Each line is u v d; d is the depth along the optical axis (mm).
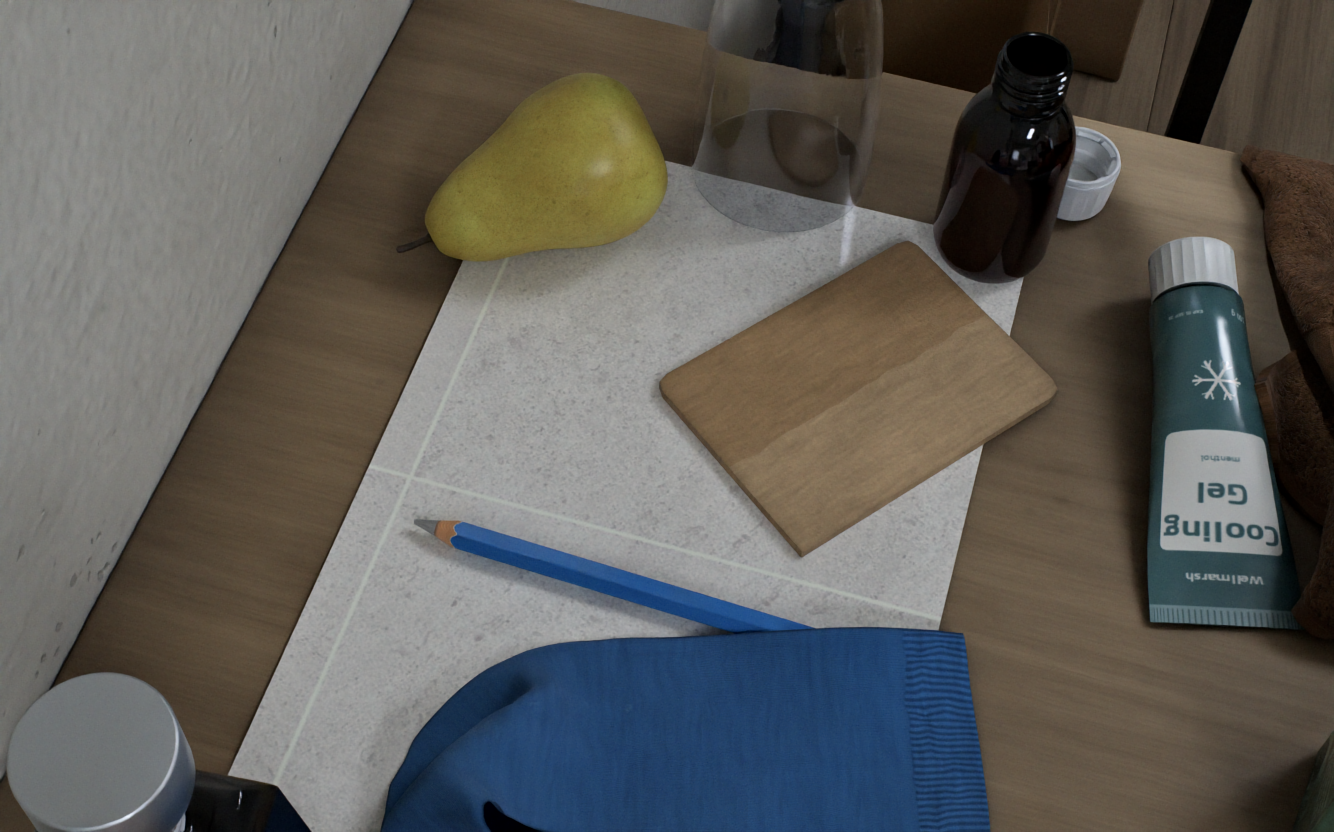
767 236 789
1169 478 710
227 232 724
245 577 695
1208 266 738
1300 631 693
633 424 735
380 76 836
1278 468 725
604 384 745
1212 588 697
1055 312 772
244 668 674
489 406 738
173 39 638
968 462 729
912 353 752
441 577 695
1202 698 677
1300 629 692
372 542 702
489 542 692
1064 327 768
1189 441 712
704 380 742
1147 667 684
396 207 795
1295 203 786
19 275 576
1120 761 663
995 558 707
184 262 692
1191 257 741
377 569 696
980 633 690
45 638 658
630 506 714
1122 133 828
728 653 676
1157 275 749
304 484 718
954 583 701
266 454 725
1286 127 1853
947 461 724
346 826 641
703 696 668
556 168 734
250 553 700
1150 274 757
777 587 696
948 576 701
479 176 747
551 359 751
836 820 643
